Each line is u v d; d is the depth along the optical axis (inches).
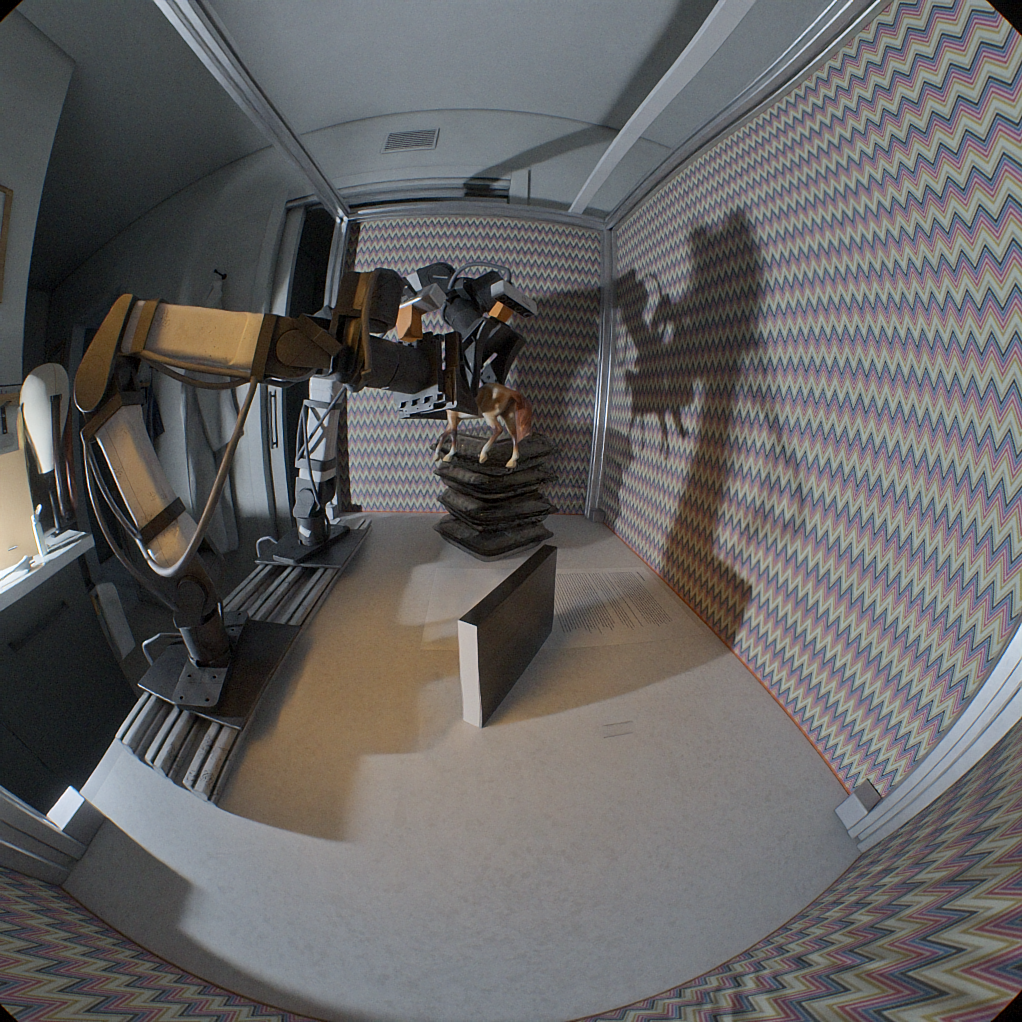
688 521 23.77
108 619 17.25
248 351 9.70
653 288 26.08
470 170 37.27
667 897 5.05
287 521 54.26
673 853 6.90
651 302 26.86
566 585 26.03
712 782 9.63
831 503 11.33
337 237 28.66
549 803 9.82
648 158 37.24
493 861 7.42
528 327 35.85
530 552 31.73
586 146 36.48
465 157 36.53
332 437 24.33
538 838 8.36
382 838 7.77
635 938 3.64
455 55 15.33
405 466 39.35
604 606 23.26
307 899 4.26
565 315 35.72
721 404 19.48
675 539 25.47
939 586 4.59
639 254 27.37
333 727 12.26
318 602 20.73
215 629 11.99
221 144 18.81
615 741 12.58
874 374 7.71
